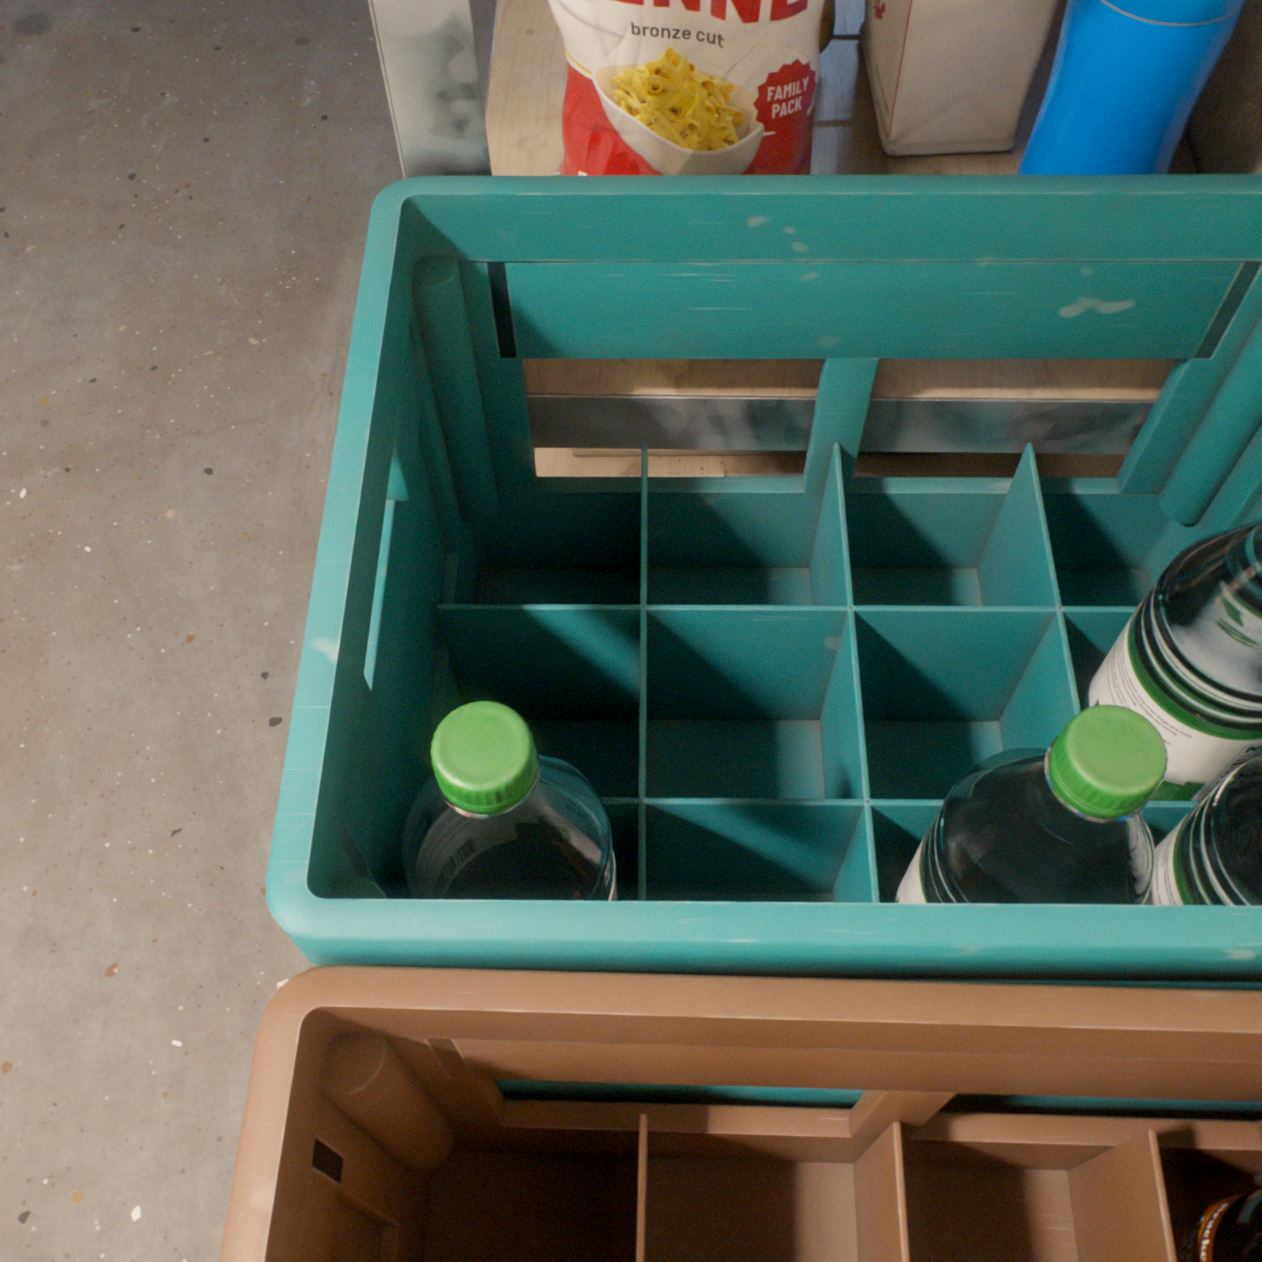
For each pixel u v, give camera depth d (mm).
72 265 1299
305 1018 363
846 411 621
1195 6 519
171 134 1395
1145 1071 402
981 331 573
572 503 688
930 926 362
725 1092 546
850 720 584
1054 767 396
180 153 1380
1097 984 395
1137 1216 493
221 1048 916
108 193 1350
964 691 660
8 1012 930
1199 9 520
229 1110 895
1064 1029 360
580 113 655
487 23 1482
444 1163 584
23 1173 876
